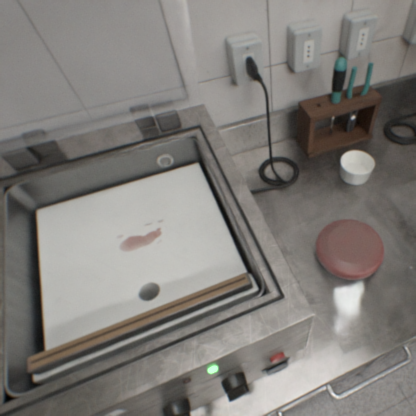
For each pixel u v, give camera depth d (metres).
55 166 0.460
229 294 0.385
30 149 0.450
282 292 0.358
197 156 0.533
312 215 0.732
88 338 0.345
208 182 0.564
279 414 0.617
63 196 0.490
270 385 0.539
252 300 0.360
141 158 0.495
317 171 0.807
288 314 0.351
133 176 0.515
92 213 0.480
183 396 0.396
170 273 0.430
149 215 0.480
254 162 0.820
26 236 0.443
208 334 0.338
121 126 0.513
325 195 0.765
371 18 0.675
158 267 0.434
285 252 0.679
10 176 0.444
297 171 0.797
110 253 0.444
